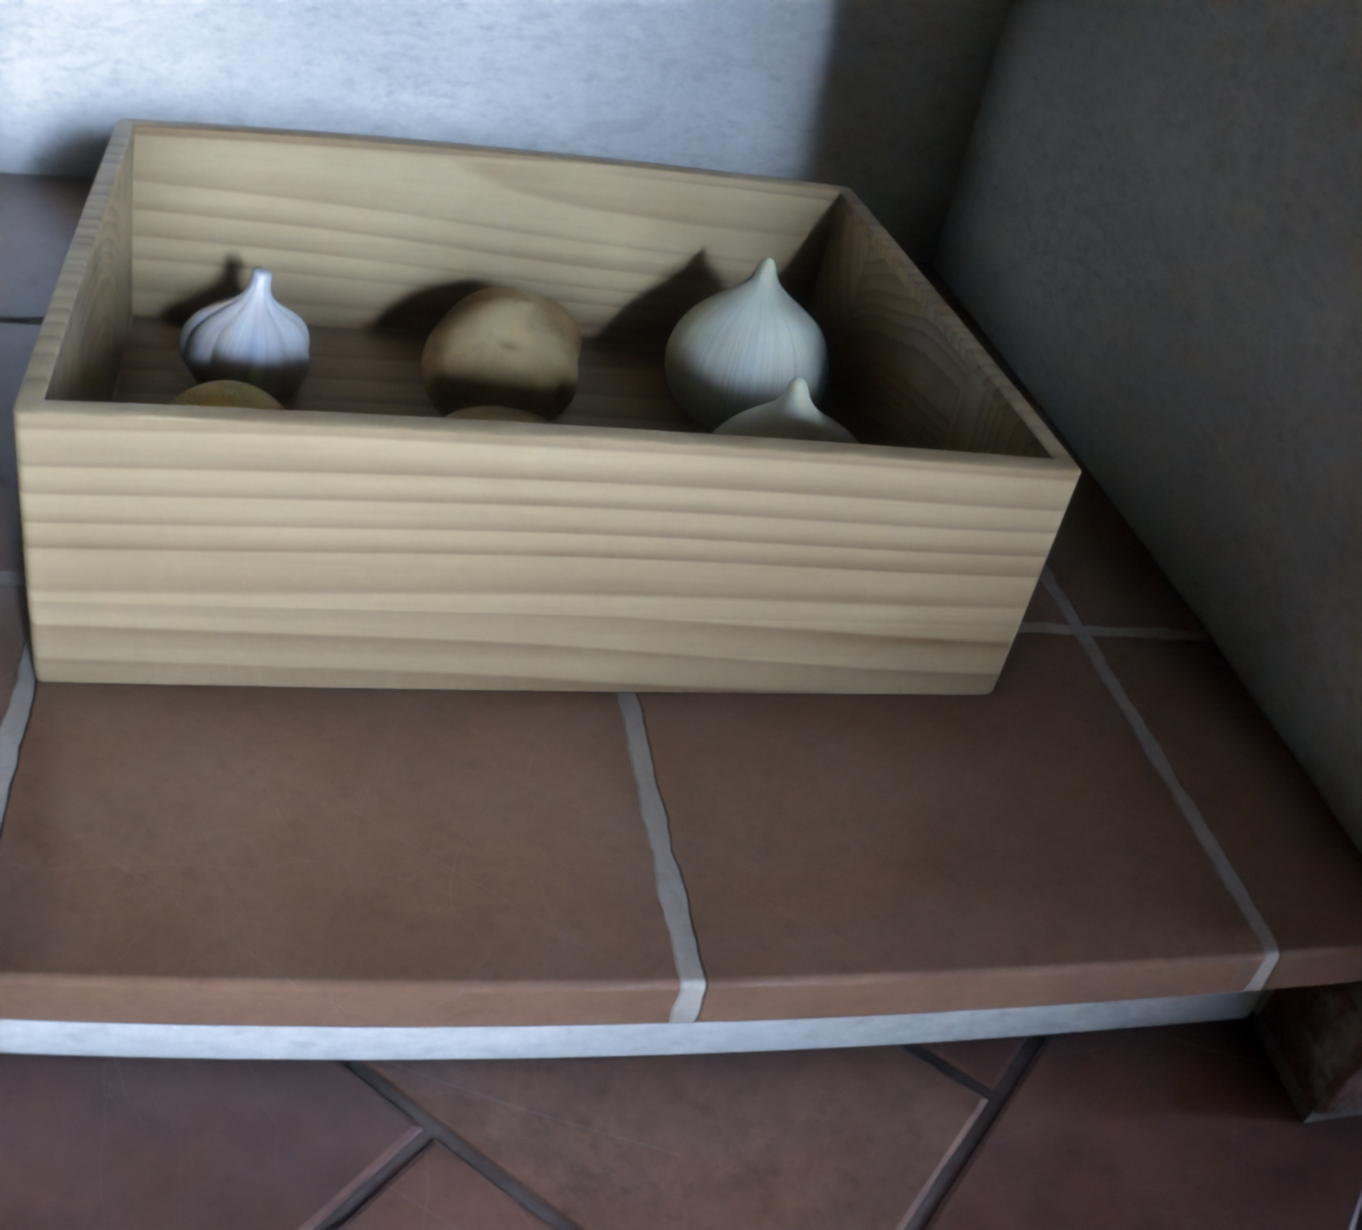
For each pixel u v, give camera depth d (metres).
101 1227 0.398
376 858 0.411
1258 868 0.484
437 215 0.635
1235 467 0.593
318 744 0.444
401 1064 0.471
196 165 0.594
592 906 0.414
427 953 0.387
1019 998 0.433
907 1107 0.497
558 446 0.429
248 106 0.764
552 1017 0.395
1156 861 0.477
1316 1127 0.520
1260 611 0.573
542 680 0.483
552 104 0.798
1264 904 0.469
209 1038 0.447
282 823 0.414
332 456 0.414
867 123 0.839
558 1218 0.438
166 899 0.382
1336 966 0.463
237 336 0.566
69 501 0.403
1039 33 0.770
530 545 0.449
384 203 0.625
